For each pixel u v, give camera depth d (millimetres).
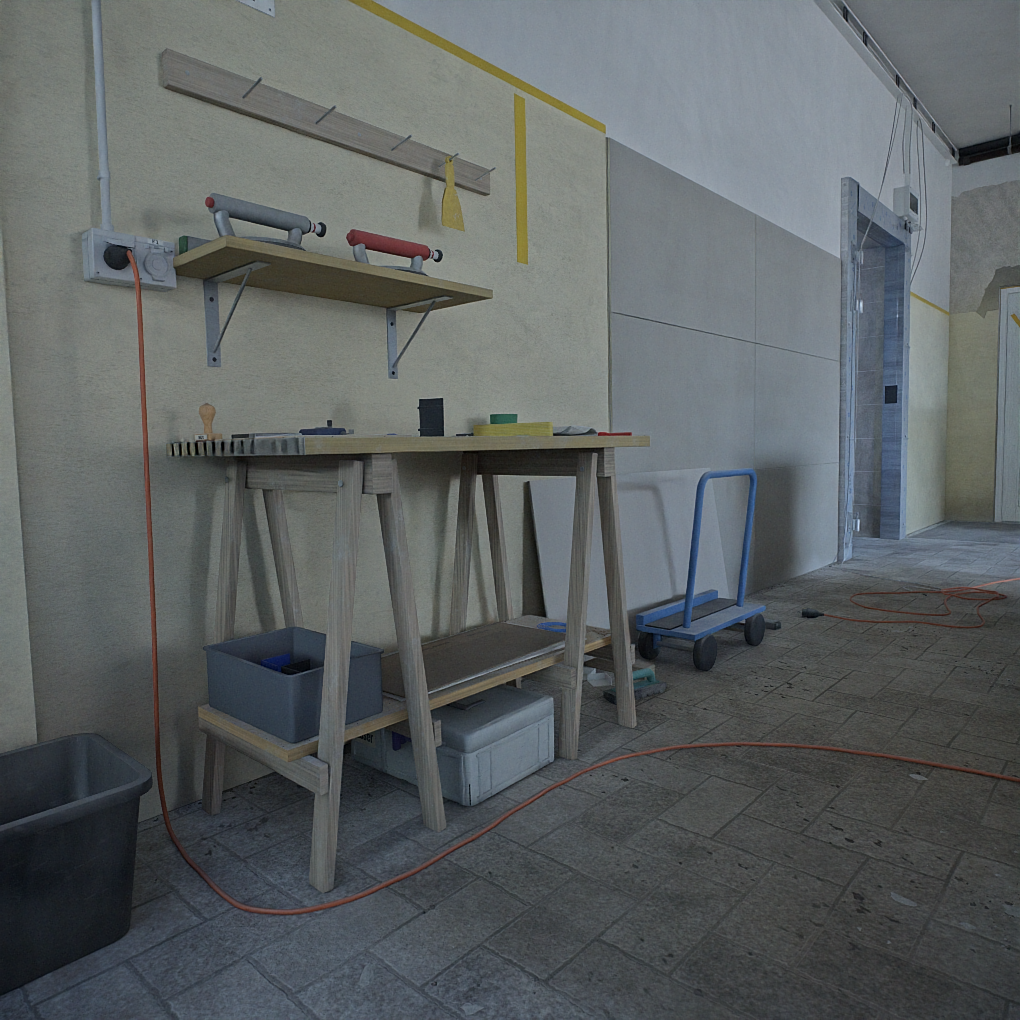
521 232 2249
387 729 1644
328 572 1781
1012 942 1064
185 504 1516
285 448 1161
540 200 2311
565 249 2413
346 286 1621
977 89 5221
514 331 2244
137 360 1434
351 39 1769
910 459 5678
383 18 1836
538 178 2299
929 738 1806
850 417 4413
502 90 2165
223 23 1533
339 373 1782
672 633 2375
